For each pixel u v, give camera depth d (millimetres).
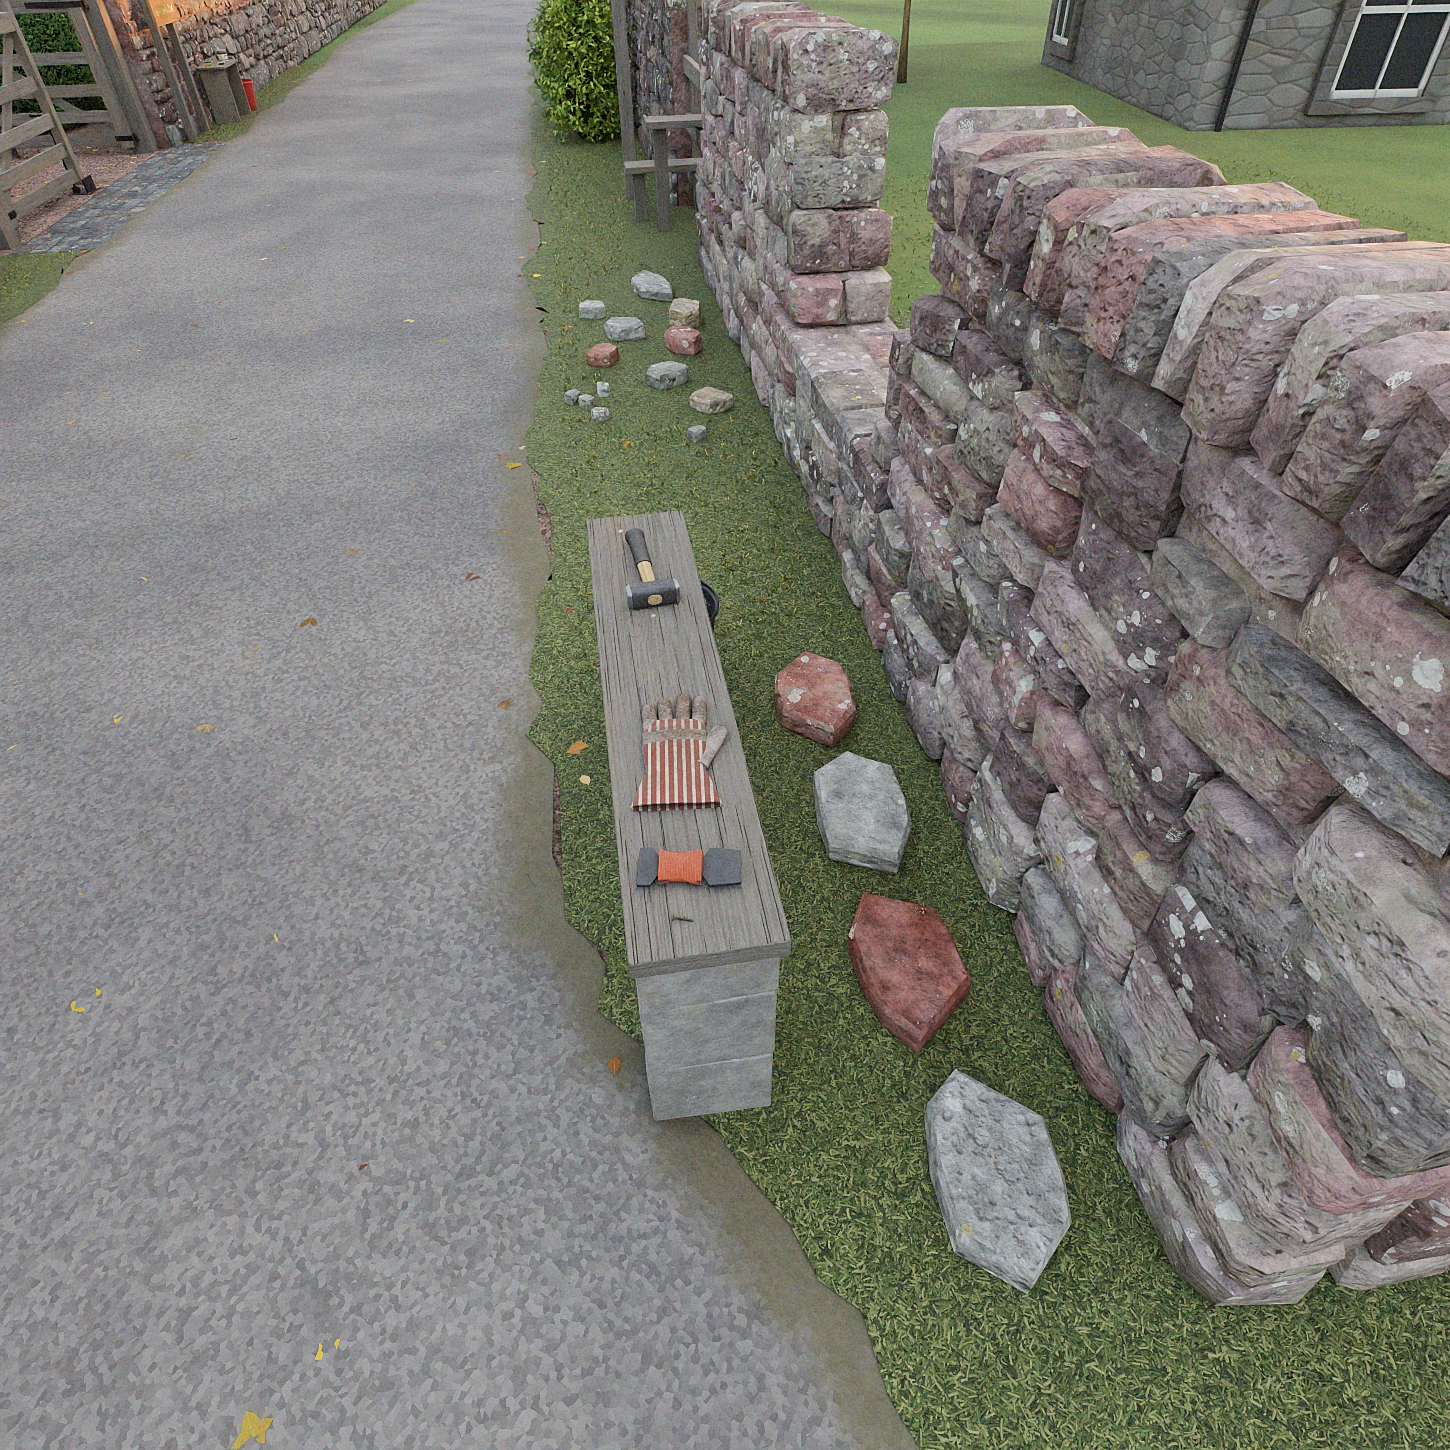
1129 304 1336
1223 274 1163
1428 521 926
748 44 3619
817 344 3320
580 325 4818
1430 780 970
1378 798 1006
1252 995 1234
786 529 3239
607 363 4374
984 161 1796
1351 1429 1330
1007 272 1663
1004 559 1863
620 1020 1829
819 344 3320
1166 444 1325
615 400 4092
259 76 11231
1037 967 1839
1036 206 1580
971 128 1925
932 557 2195
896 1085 1723
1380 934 995
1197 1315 1438
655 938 1244
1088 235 1414
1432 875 1001
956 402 2052
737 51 3884
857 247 3326
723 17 4017
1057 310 1561
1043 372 1653
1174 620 1373
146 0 7989
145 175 7661
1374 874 1012
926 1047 1779
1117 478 1432
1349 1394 1360
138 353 4603
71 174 7059
